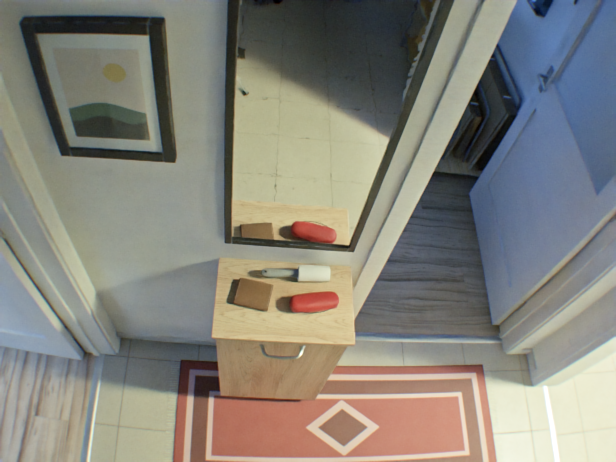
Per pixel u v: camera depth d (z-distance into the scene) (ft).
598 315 6.294
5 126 3.208
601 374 7.994
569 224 6.361
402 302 8.306
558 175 6.738
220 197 4.367
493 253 8.559
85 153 3.720
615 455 7.124
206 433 6.634
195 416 6.746
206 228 4.779
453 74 3.171
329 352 5.204
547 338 7.523
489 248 8.742
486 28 2.848
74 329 6.237
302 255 5.215
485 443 7.063
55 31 2.749
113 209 4.500
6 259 4.384
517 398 7.570
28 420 6.258
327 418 7.013
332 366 5.614
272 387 6.371
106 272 5.543
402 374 7.558
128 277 5.641
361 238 4.944
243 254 5.194
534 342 7.691
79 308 5.643
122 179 4.132
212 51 3.061
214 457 6.460
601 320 6.213
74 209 4.490
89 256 5.236
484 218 9.081
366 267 5.361
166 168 4.025
